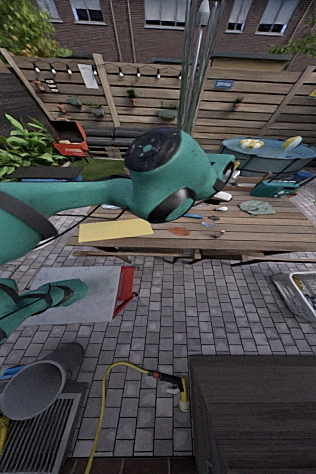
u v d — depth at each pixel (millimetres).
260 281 1166
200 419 558
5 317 280
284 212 809
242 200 879
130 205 199
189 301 1040
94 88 2107
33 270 1161
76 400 662
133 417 675
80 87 2101
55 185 157
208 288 1111
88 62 1846
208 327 933
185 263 1257
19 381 627
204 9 839
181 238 644
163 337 888
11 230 92
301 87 2051
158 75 1934
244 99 2207
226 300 1054
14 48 2498
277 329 939
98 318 524
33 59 1829
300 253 1379
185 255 488
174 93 2149
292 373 684
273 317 987
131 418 671
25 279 1108
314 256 1360
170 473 556
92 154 2817
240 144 2441
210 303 1035
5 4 2104
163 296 1058
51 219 1581
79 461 586
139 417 674
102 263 1230
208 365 729
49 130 2572
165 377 749
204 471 485
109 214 738
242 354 845
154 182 143
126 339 875
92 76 1976
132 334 896
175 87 2080
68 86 2093
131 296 902
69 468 565
